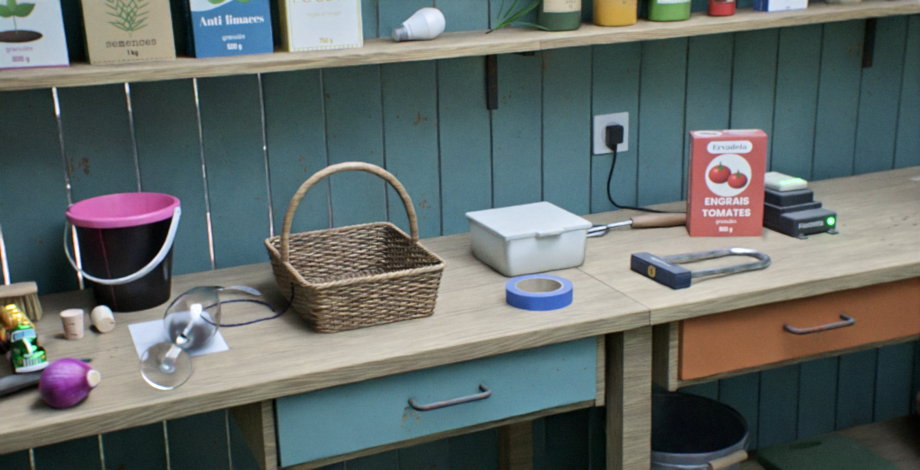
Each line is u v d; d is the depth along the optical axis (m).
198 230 2.074
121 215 1.929
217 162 2.056
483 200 2.292
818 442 2.635
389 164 2.191
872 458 2.554
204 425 2.176
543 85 2.280
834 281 1.914
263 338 1.705
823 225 2.143
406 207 1.849
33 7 1.748
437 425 1.708
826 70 2.551
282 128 2.088
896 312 2.022
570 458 2.546
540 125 2.303
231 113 2.043
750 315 1.896
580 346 1.776
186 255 2.077
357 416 1.650
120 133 1.977
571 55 2.288
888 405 2.894
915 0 2.376
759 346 1.921
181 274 2.082
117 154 1.984
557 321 1.735
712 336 1.876
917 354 2.888
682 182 2.482
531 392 1.762
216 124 2.037
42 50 1.767
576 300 1.826
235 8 1.866
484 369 1.716
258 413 1.620
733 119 2.486
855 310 1.984
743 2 2.418
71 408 1.489
